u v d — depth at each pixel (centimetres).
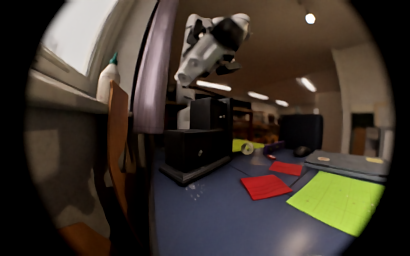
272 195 16.5
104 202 15.8
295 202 13.1
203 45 9.8
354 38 60.7
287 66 226.6
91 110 12.1
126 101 29.7
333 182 14.6
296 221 9.4
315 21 78.7
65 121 8.3
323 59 151.9
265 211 13.0
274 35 137.1
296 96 474.8
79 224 5.7
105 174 19.8
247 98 630.4
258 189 18.8
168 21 45.5
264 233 9.0
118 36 39.7
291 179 21.5
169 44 46.7
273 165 30.7
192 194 18.5
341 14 43.9
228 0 88.1
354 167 14.2
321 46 120.0
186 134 23.9
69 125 9.2
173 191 18.8
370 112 67.4
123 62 43.1
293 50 161.3
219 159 34.2
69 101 6.8
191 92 57.6
